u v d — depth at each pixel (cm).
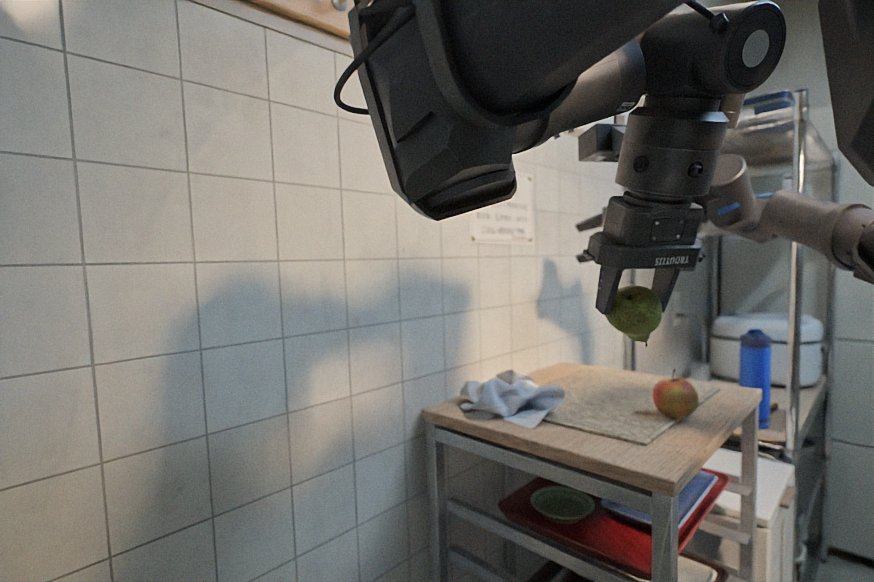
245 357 56.8
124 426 48.0
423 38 22.4
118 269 47.2
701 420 67.6
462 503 80.0
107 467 47.1
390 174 30.8
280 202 59.4
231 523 56.2
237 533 56.8
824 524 176.3
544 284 105.1
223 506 55.5
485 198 35.7
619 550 64.8
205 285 53.3
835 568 174.3
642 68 37.3
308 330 62.9
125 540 48.4
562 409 73.3
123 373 47.8
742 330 162.9
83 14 44.6
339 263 66.0
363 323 69.4
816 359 154.3
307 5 59.6
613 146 52.6
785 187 138.2
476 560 78.3
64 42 43.7
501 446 67.4
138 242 48.4
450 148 25.9
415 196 30.5
